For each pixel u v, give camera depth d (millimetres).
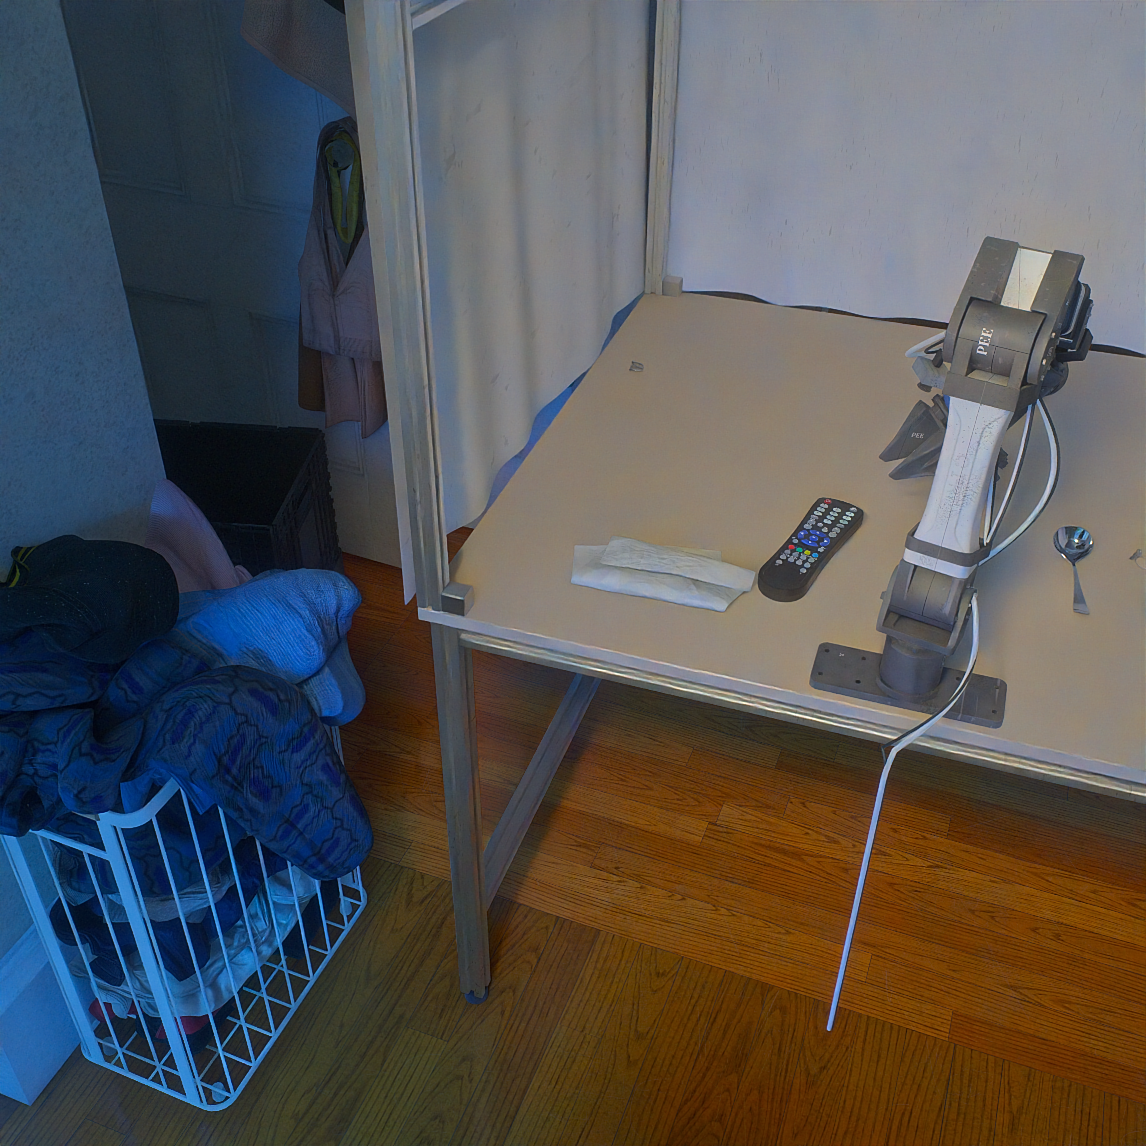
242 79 2250
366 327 2290
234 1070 1804
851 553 1526
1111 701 1314
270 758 1469
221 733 1390
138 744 1378
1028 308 1181
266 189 2363
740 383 1878
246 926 1782
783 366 1923
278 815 1507
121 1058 1746
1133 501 1623
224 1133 1727
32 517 1525
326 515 2596
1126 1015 1884
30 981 1683
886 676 1303
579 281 1798
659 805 2221
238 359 2621
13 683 1347
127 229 2549
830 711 1321
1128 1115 1755
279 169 2325
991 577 1488
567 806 2218
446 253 1343
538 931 2002
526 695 2452
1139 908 2044
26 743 1339
